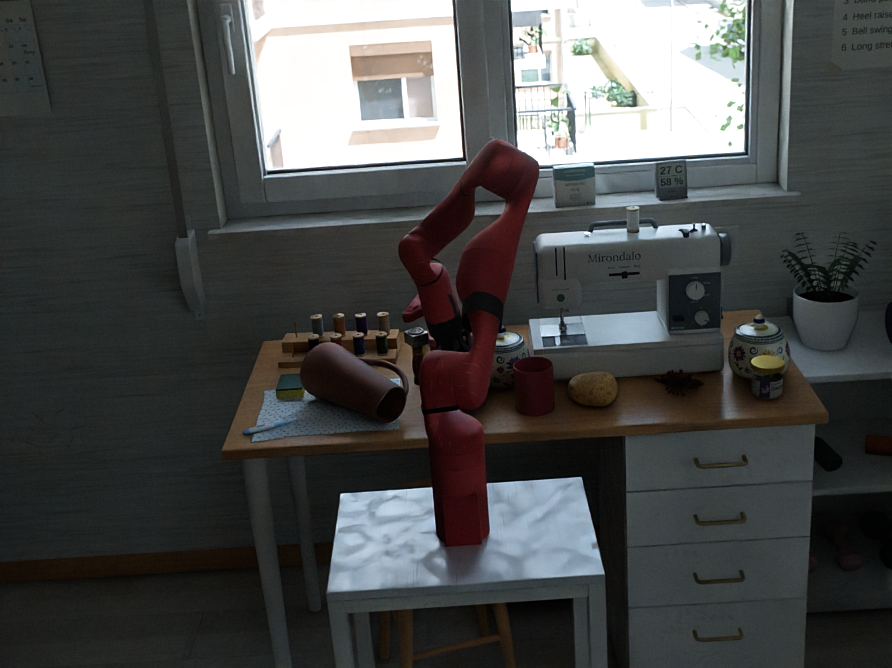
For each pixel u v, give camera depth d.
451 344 2.436
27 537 3.212
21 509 3.180
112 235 2.899
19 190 2.857
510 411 2.380
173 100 2.778
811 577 2.895
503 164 2.033
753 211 2.881
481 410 2.394
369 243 2.908
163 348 3.010
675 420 2.294
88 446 3.111
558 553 1.909
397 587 1.851
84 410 3.073
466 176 2.102
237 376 3.039
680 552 2.413
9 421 3.084
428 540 1.971
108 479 3.148
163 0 2.695
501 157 2.032
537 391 2.331
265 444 2.318
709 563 2.422
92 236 2.900
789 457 2.333
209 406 3.070
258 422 2.411
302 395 2.507
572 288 2.437
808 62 2.750
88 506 3.178
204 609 3.071
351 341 2.687
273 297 2.960
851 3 2.700
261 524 2.401
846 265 2.725
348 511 2.077
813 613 2.882
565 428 2.295
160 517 3.191
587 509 2.029
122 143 2.815
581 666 2.254
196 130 2.804
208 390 3.053
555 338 2.504
